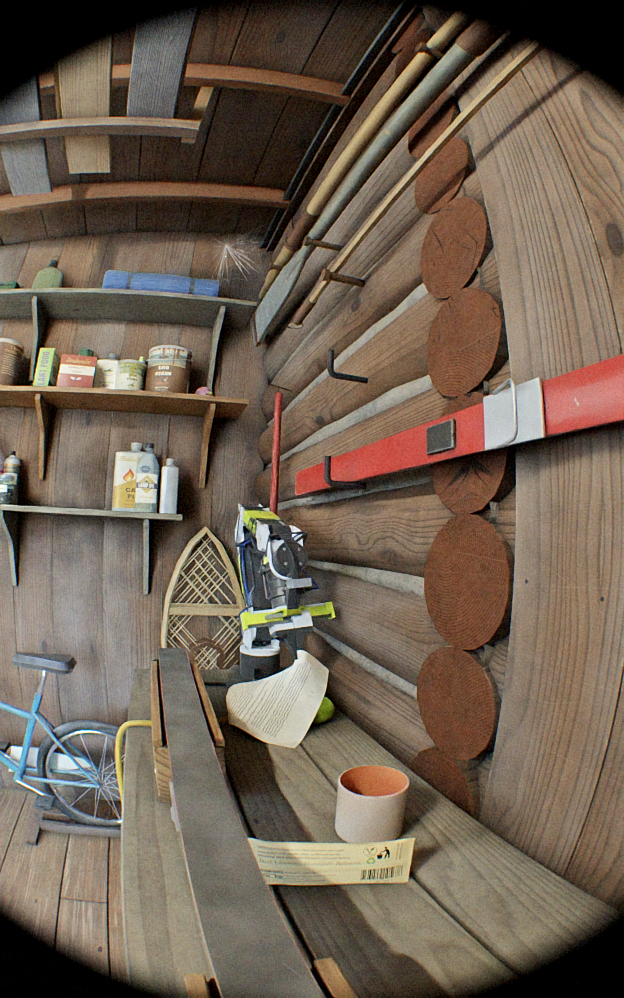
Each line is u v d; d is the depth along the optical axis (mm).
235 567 1760
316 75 893
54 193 1195
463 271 566
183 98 929
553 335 418
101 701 1549
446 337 612
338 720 819
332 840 427
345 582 997
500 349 511
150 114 737
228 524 1759
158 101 697
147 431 1669
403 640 703
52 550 1526
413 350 734
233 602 1750
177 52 546
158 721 537
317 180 1299
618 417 314
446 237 599
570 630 386
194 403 1547
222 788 379
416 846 406
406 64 660
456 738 532
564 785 348
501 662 494
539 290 431
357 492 998
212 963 151
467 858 370
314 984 140
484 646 510
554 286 408
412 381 793
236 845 286
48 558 1519
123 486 1528
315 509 1198
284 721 749
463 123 439
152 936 233
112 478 1618
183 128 780
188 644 1683
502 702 463
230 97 962
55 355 1437
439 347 630
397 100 679
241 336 1805
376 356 844
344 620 924
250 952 165
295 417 1347
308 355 1258
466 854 378
